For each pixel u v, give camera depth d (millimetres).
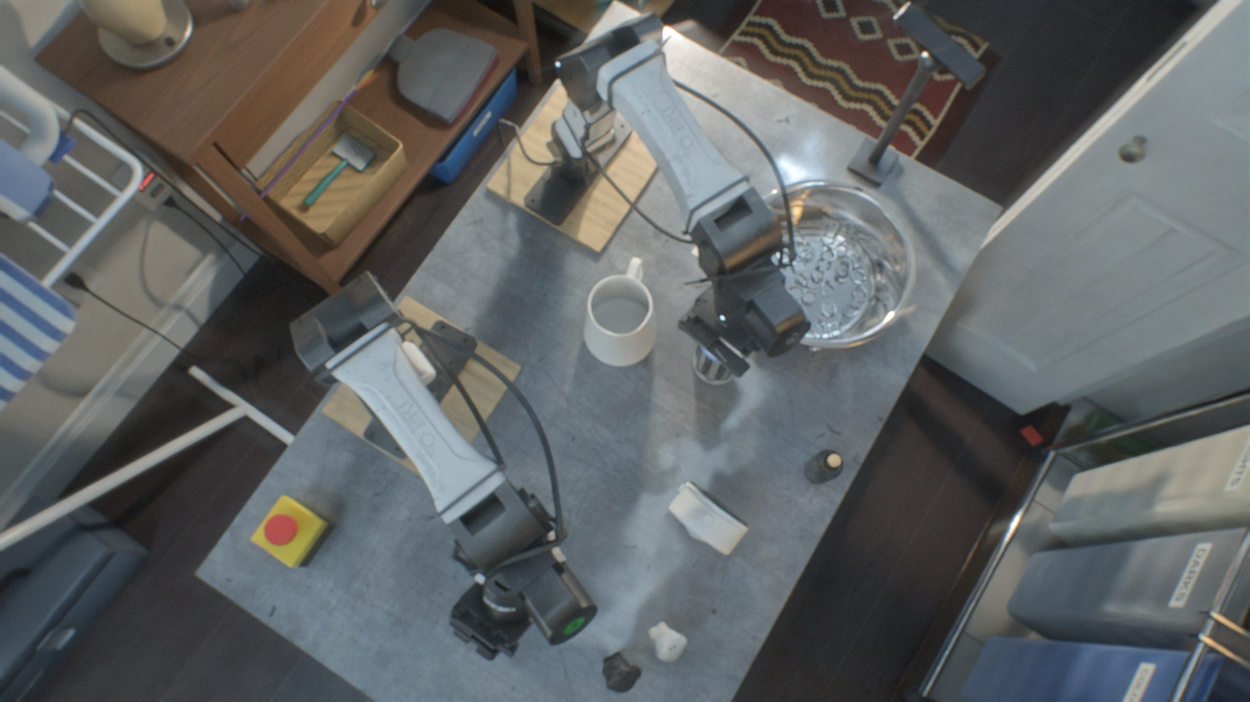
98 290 1648
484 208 1286
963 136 2102
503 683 1107
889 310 1162
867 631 1794
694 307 996
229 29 1257
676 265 1261
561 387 1212
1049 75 2148
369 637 1123
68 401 1750
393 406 751
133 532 1849
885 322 1141
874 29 2175
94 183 1496
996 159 2086
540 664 1113
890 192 1292
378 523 1162
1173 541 1245
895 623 1798
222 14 1264
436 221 2043
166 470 1885
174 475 1882
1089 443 1653
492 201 1289
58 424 1762
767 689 1763
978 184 2068
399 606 1133
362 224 1848
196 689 1764
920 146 2084
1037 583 1578
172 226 1726
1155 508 1349
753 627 1125
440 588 1139
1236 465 1212
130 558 1771
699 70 1349
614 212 1275
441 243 1271
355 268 2011
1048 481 1877
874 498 1867
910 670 1769
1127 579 1299
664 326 1236
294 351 1957
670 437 1193
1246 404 1603
